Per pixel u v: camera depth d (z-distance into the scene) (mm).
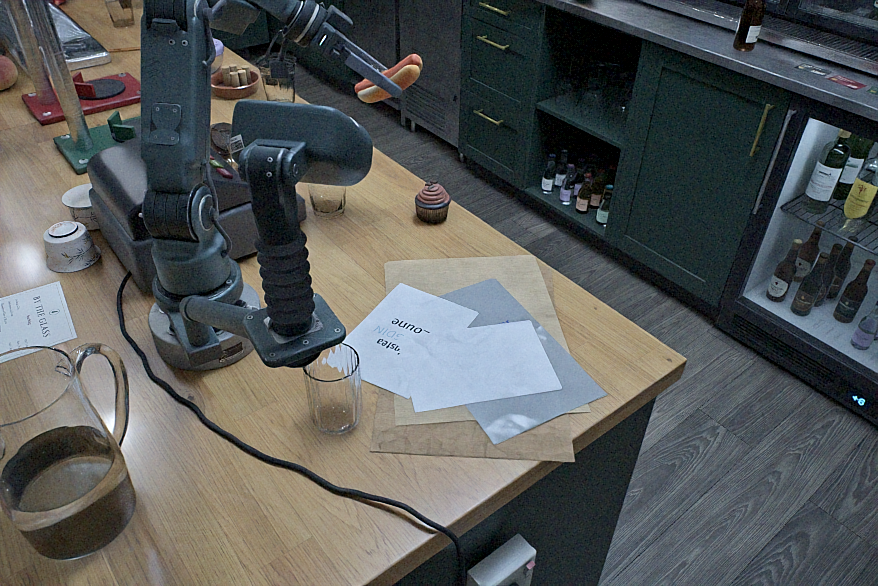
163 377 907
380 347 957
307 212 1227
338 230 1185
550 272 1102
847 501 1892
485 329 987
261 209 432
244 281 1069
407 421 854
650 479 1935
